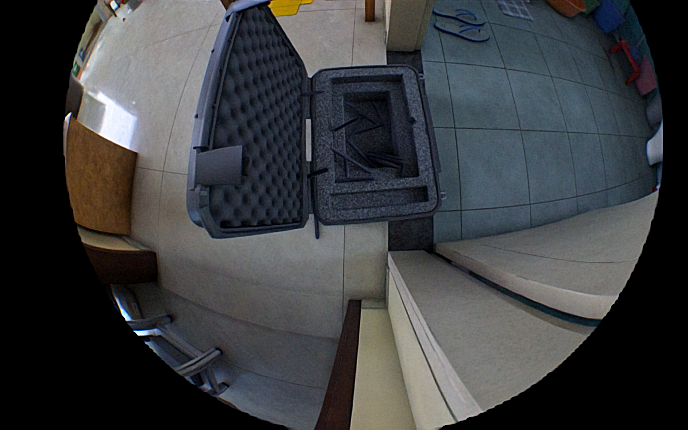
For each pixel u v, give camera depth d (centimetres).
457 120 81.2
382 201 63.2
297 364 53.5
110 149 60.4
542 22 100.6
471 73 87.8
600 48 98.1
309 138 80.3
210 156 25.2
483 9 101.4
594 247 22.3
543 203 70.0
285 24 98.8
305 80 69.5
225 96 33.0
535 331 11.7
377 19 97.8
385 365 27.5
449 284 32.2
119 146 66.9
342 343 35.8
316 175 57.0
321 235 69.8
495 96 84.3
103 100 94.2
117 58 107.2
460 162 76.3
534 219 68.4
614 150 74.5
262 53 44.9
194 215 25.6
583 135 77.9
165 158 79.0
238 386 44.6
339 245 68.7
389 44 87.8
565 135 78.2
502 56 90.9
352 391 19.5
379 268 66.1
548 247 34.3
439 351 13.8
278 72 52.6
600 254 18.0
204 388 35.2
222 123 31.7
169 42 102.4
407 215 58.2
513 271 27.1
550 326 11.2
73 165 31.0
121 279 37.5
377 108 80.3
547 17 102.7
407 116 71.5
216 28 101.7
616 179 69.5
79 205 31.2
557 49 94.0
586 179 71.4
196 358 37.2
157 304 56.2
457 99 84.0
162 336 38.8
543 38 96.1
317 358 54.9
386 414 13.0
